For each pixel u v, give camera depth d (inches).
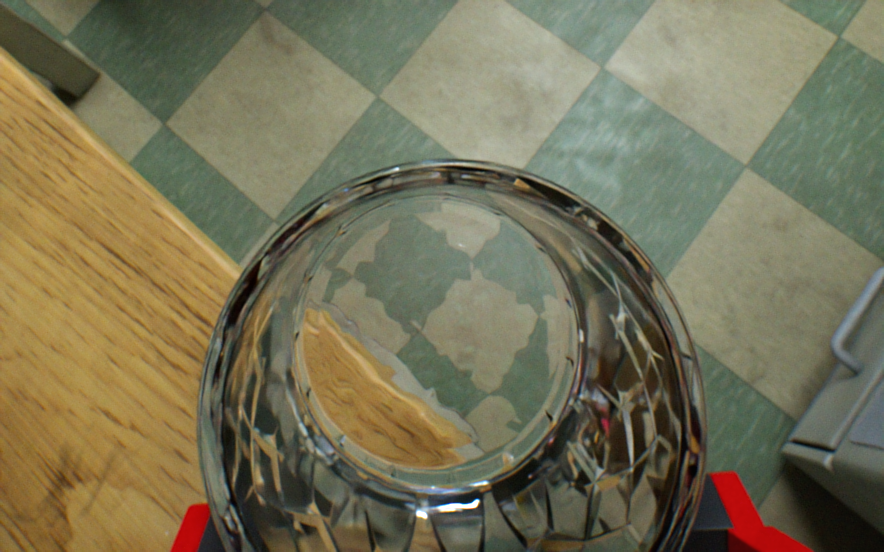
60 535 12.96
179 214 14.79
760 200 46.89
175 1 56.06
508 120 50.33
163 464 13.09
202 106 53.31
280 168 51.27
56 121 15.27
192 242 14.19
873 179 46.45
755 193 47.05
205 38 54.85
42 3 57.41
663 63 50.19
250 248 49.90
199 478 12.95
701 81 49.52
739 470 42.74
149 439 13.24
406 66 52.33
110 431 13.36
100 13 56.53
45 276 14.34
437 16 53.15
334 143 51.33
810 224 46.12
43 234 14.60
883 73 48.25
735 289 45.56
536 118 50.14
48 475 13.27
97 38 55.94
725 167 47.73
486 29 52.42
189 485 12.94
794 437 40.62
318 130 51.74
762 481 42.45
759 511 42.04
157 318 13.85
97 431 13.39
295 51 53.68
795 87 48.67
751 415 43.48
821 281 45.11
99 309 14.03
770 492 42.25
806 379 43.68
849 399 37.30
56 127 15.23
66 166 14.96
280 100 52.73
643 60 50.41
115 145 53.24
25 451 13.44
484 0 53.07
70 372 13.75
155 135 53.10
